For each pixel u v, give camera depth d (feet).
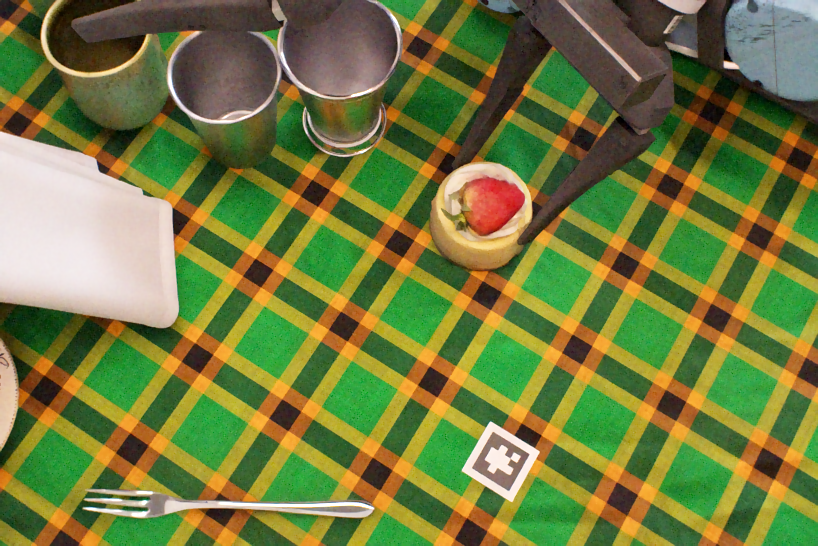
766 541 2.233
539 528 2.233
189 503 2.208
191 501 2.209
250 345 2.369
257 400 2.322
